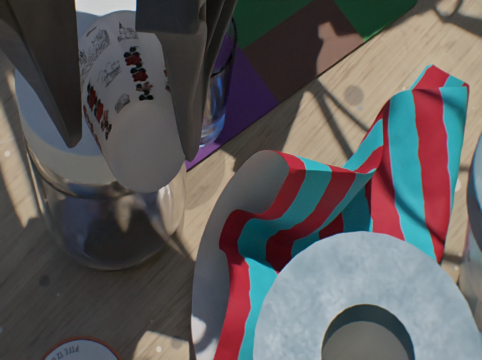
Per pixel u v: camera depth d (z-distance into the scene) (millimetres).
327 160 685
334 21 727
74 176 579
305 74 709
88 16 602
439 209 658
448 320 360
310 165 599
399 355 372
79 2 606
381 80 710
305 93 706
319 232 657
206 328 624
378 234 373
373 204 660
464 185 677
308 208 613
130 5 604
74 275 652
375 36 724
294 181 595
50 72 482
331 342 373
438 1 737
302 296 364
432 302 362
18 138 692
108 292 647
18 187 677
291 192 599
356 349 383
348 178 611
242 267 604
